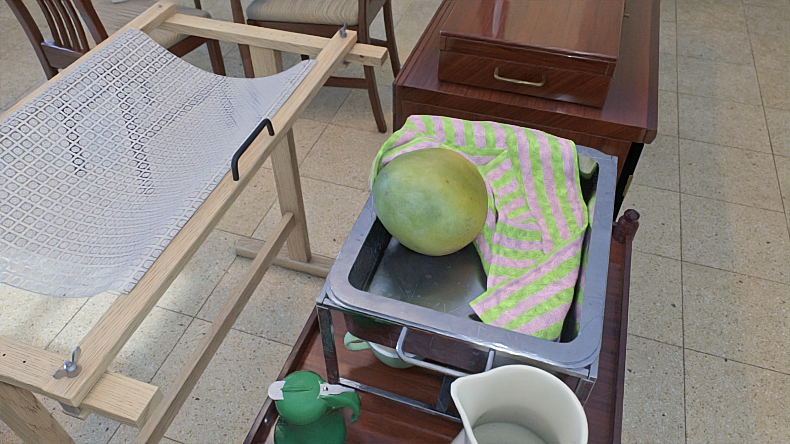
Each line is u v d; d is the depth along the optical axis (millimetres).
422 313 597
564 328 649
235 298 1421
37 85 2559
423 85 1044
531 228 717
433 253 674
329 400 600
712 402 1494
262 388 1525
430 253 674
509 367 532
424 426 719
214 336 1346
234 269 1813
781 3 3096
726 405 1488
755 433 1436
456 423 721
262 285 1767
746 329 1650
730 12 3027
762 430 1441
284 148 1470
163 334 1645
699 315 1684
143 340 1631
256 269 1485
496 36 967
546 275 671
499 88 1020
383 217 652
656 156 2197
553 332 627
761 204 2010
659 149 2227
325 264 1773
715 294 1737
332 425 641
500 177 792
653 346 1611
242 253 1835
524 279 670
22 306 1716
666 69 2635
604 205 709
